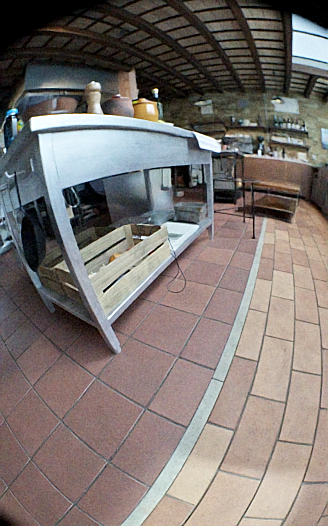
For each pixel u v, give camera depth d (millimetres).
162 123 645
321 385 510
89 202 3528
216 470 352
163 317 914
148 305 995
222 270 1209
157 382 636
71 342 805
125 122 435
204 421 498
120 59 1235
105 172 484
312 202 3168
